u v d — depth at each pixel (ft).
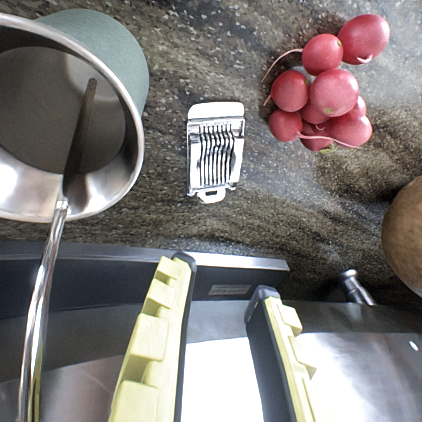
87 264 0.849
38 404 0.217
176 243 1.018
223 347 0.685
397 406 0.846
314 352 0.824
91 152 0.421
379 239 1.507
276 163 0.911
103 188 0.354
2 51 0.263
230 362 0.665
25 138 0.359
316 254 1.418
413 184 1.095
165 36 0.574
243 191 0.948
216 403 0.587
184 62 0.619
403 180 1.203
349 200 1.188
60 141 0.414
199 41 0.600
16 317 0.639
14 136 0.342
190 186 0.785
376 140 0.990
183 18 0.563
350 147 0.656
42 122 0.406
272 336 0.281
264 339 0.289
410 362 1.032
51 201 0.338
